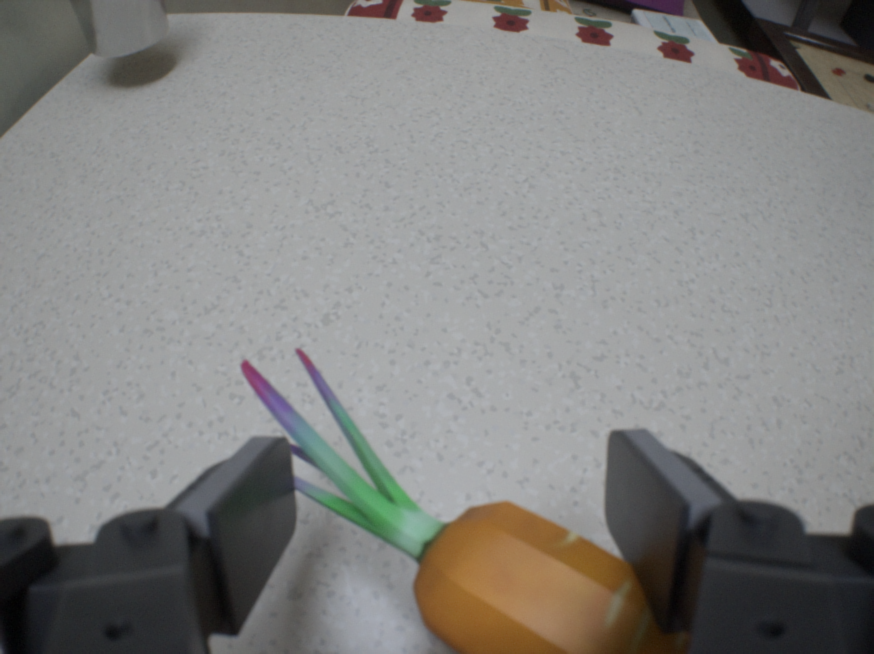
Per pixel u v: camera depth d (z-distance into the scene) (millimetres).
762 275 224
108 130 279
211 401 181
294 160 260
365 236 230
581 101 301
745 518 61
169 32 355
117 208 239
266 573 91
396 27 353
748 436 178
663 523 75
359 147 267
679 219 243
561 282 217
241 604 78
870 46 1637
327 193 246
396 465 170
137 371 187
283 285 213
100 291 209
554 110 294
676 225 240
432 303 209
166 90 303
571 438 177
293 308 206
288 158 261
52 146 272
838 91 955
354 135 273
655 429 179
